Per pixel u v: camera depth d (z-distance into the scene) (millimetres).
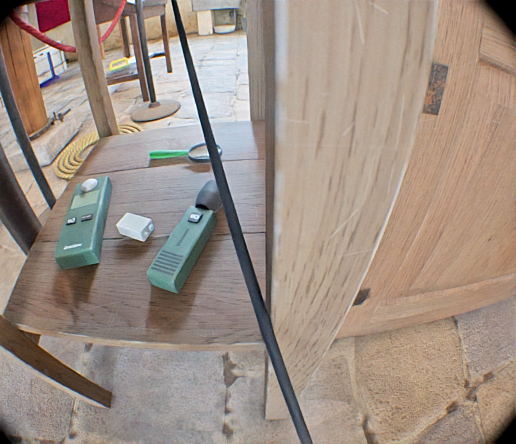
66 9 3435
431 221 319
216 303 295
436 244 344
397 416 434
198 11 3642
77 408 450
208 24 3829
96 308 287
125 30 1797
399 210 294
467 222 315
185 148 521
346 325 497
